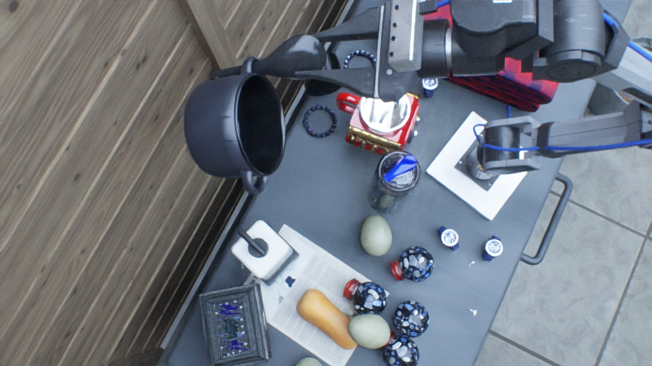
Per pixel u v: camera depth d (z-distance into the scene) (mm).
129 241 879
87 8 512
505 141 886
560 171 1623
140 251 951
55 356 821
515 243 1021
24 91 485
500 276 1009
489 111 1071
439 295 1002
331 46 1571
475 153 962
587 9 502
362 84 582
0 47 440
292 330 989
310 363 935
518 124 881
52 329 758
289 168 1049
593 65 505
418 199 1037
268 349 931
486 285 1005
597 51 496
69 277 741
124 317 1035
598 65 504
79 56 543
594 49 495
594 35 498
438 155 1039
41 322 725
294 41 608
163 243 1047
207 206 1208
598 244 1579
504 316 1541
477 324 992
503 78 974
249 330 886
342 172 1048
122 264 888
